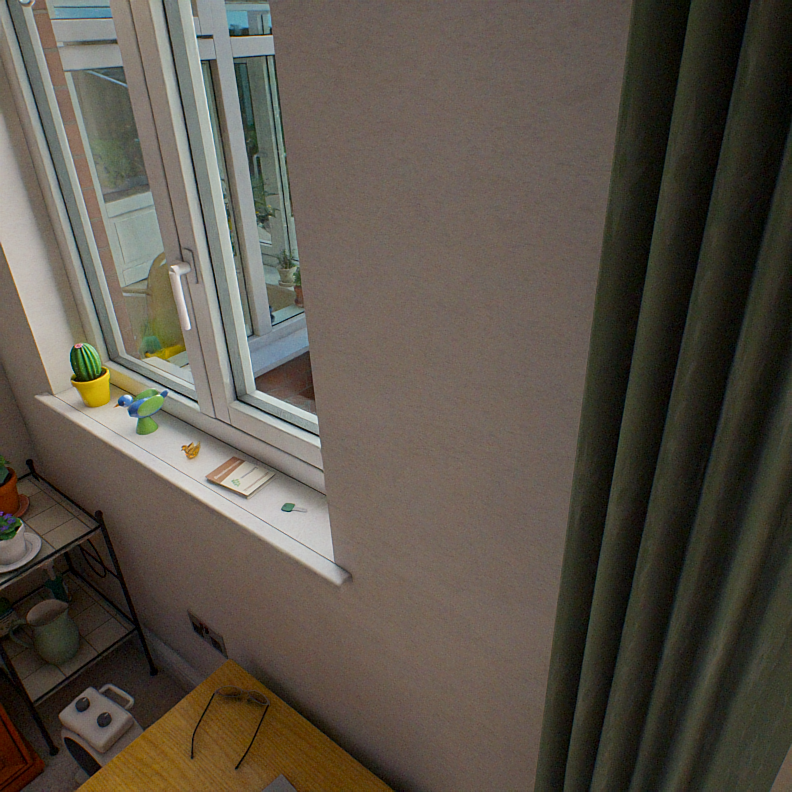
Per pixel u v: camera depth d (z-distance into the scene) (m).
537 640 0.841
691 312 0.417
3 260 1.481
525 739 0.952
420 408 0.798
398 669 1.106
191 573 1.550
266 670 1.503
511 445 0.729
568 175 0.557
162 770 1.285
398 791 1.317
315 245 0.796
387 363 0.802
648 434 0.512
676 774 0.626
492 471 0.765
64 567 2.167
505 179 0.597
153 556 1.676
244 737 1.340
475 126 0.594
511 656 0.890
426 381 0.772
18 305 1.540
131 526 1.688
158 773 1.280
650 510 0.503
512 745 0.981
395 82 0.628
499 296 0.655
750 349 0.414
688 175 0.404
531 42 0.530
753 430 0.478
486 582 0.858
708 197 0.435
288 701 1.497
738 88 0.349
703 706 0.576
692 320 0.418
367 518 0.974
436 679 1.041
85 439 1.634
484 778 1.075
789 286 0.419
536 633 0.837
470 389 0.733
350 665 1.216
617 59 0.495
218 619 1.565
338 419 0.916
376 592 1.046
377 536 0.977
